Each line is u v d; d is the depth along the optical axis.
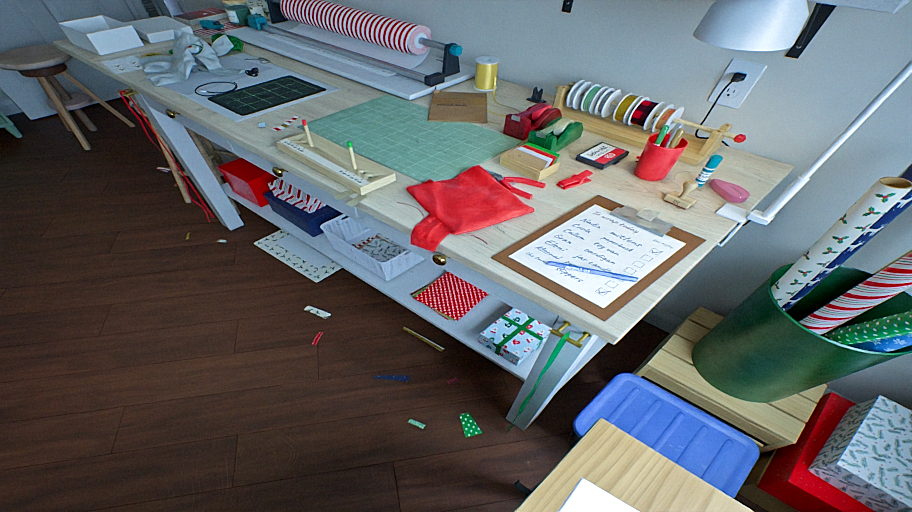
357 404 1.455
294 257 1.948
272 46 1.460
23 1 2.472
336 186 0.919
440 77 1.232
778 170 0.976
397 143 1.043
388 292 1.505
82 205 2.217
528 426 1.405
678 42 0.986
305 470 1.303
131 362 1.564
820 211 1.047
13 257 1.944
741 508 0.618
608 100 1.043
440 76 1.229
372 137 1.063
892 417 1.065
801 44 0.847
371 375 1.533
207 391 1.485
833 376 0.980
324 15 1.402
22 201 2.237
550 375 0.979
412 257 1.531
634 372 1.467
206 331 1.663
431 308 1.451
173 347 1.611
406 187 0.919
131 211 2.185
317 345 1.622
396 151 1.017
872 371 1.259
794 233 1.122
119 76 1.327
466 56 1.380
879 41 0.787
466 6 1.257
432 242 0.798
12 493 1.252
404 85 1.242
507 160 0.958
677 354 1.300
